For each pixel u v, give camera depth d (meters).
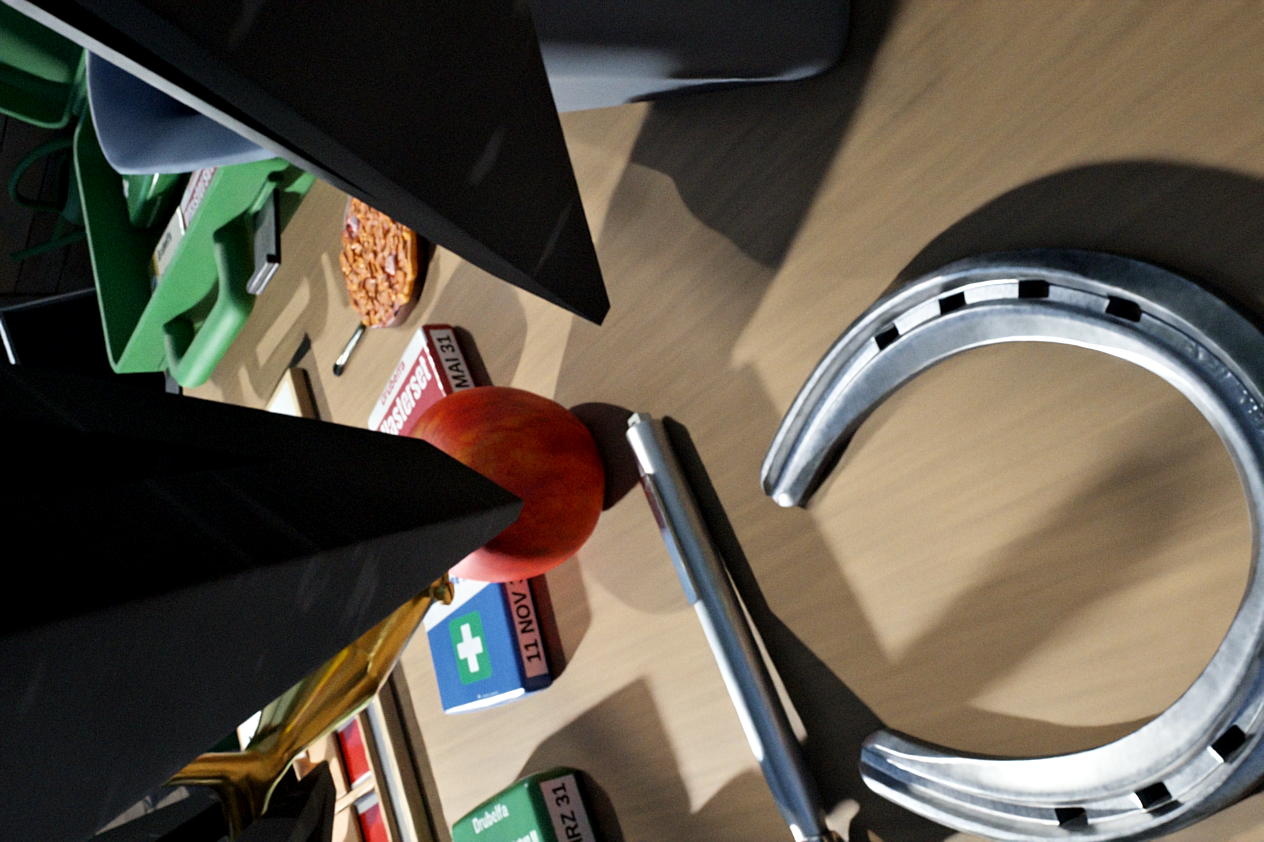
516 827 0.427
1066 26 0.253
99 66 0.377
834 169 0.310
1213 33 0.228
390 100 0.050
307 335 0.613
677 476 0.361
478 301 0.466
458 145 0.056
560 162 0.066
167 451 0.069
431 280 0.497
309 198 0.598
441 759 0.522
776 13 0.279
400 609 0.343
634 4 0.254
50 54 0.763
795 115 0.320
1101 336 0.246
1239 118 0.225
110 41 0.060
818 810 0.321
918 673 0.299
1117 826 0.250
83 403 0.070
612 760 0.413
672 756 0.385
